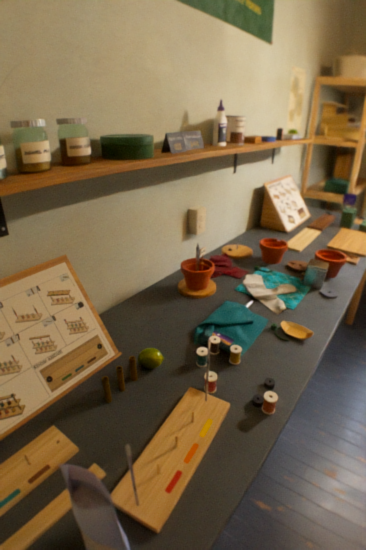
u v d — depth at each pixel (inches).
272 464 57.92
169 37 39.75
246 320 41.28
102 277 43.05
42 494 21.80
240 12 50.15
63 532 19.49
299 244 66.35
